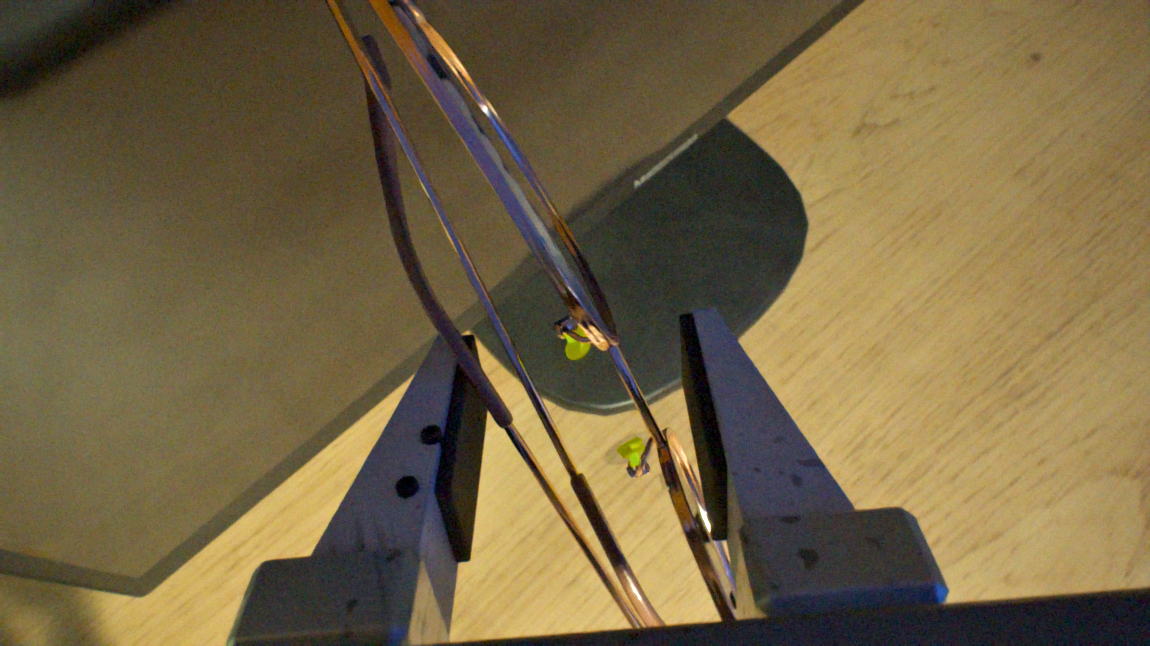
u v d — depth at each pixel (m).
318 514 0.406
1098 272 0.443
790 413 0.417
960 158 0.478
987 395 0.417
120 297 0.187
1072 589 0.376
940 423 0.412
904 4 0.530
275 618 0.079
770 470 0.092
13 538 0.219
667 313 0.427
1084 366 0.421
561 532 0.397
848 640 0.063
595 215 0.344
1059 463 0.401
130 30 0.146
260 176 0.193
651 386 0.414
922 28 0.521
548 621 0.380
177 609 0.390
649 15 0.266
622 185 0.343
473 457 0.113
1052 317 0.433
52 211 0.160
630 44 0.270
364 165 0.216
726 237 0.444
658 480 0.406
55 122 0.148
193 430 0.243
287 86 0.180
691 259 0.438
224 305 0.215
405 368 0.315
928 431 0.410
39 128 0.147
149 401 0.220
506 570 0.391
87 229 0.169
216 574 0.396
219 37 0.160
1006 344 0.428
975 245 0.453
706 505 0.106
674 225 0.447
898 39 0.518
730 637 0.064
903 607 0.066
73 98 0.147
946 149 0.481
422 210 0.250
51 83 0.143
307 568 0.084
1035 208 0.462
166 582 0.395
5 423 0.189
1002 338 0.430
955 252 0.452
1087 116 0.487
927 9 0.527
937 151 0.481
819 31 0.382
